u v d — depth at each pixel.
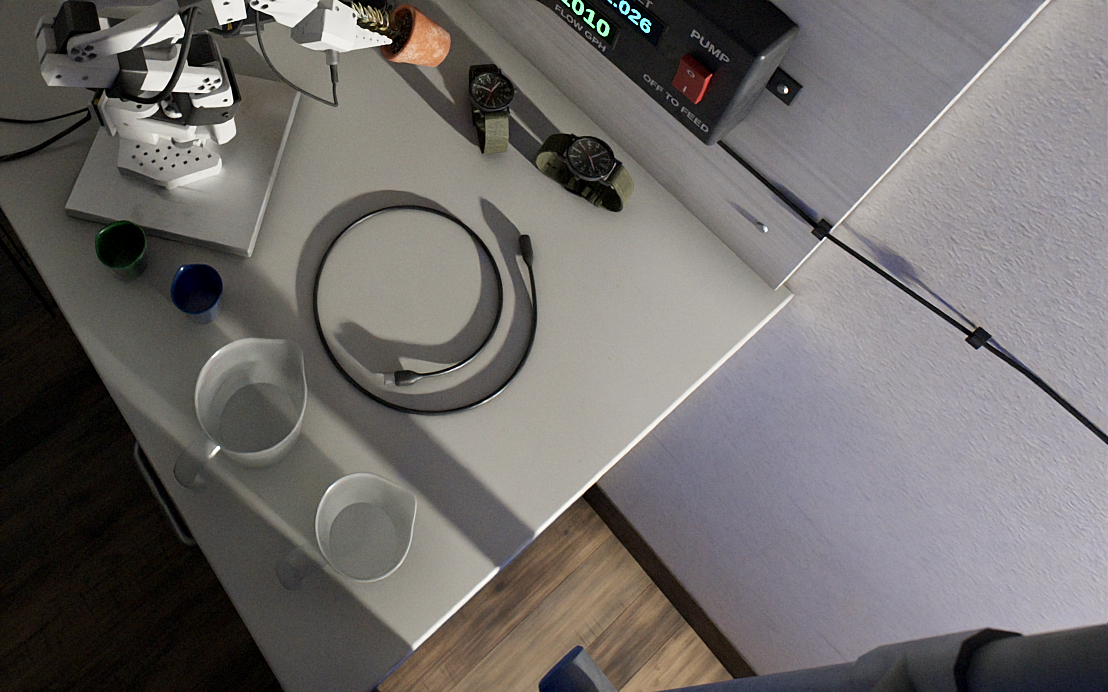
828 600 1.023
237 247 0.819
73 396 1.633
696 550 1.251
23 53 0.967
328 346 0.778
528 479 0.716
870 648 1.000
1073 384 0.610
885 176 0.653
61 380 1.650
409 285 0.809
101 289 0.816
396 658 0.652
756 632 1.224
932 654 0.345
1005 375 0.654
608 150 0.823
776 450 0.955
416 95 0.922
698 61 0.662
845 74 0.615
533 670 1.381
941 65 0.552
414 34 0.820
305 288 0.811
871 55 0.590
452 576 0.680
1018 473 0.691
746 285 0.799
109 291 0.815
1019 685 0.298
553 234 0.832
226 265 0.825
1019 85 0.536
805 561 1.021
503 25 0.946
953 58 0.543
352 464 0.727
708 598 1.301
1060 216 0.556
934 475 0.770
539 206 0.848
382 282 0.811
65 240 0.844
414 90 0.925
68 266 0.830
